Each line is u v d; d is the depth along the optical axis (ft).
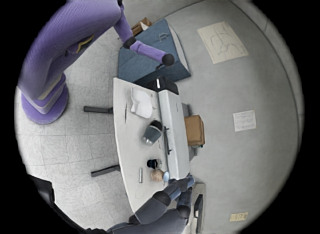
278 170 1.742
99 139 3.725
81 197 2.213
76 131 2.975
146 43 4.035
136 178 1.382
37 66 0.298
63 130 2.547
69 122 2.803
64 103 2.384
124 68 4.755
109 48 4.860
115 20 0.826
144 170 1.566
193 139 2.894
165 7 4.583
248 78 2.927
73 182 2.249
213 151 3.604
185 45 4.535
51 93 1.480
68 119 2.788
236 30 2.969
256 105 2.749
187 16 4.450
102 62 4.411
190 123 3.191
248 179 2.536
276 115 2.193
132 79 4.299
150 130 1.669
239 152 2.997
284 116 1.940
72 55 0.970
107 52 4.724
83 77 3.499
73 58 1.060
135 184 1.328
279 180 1.545
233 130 3.241
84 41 0.675
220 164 3.363
